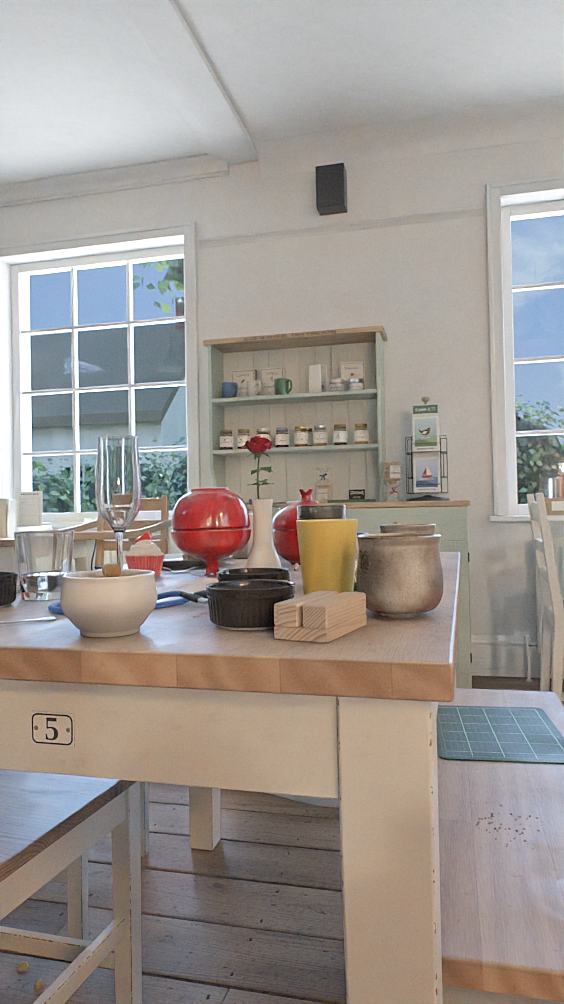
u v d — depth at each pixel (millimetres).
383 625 672
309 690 535
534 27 2817
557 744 1165
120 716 602
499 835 856
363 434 3466
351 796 543
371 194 3640
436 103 3339
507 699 1445
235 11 2693
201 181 3872
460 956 629
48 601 899
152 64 2968
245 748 573
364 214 3648
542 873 767
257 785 570
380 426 3407
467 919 685
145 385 4075
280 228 3758
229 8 2676
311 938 1388
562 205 3514
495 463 3448
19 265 4275
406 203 3595
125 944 1092
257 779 570
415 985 529
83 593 620
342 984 1252
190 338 3857
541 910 697
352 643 587
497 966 618
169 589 987
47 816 934
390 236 3613
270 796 2070
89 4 2641
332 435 3666
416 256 3580
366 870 539
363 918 540
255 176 3796
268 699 568
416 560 693
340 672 529
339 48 2923
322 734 556
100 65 3004
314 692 534
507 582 3455
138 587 634
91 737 608
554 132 3418
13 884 848
